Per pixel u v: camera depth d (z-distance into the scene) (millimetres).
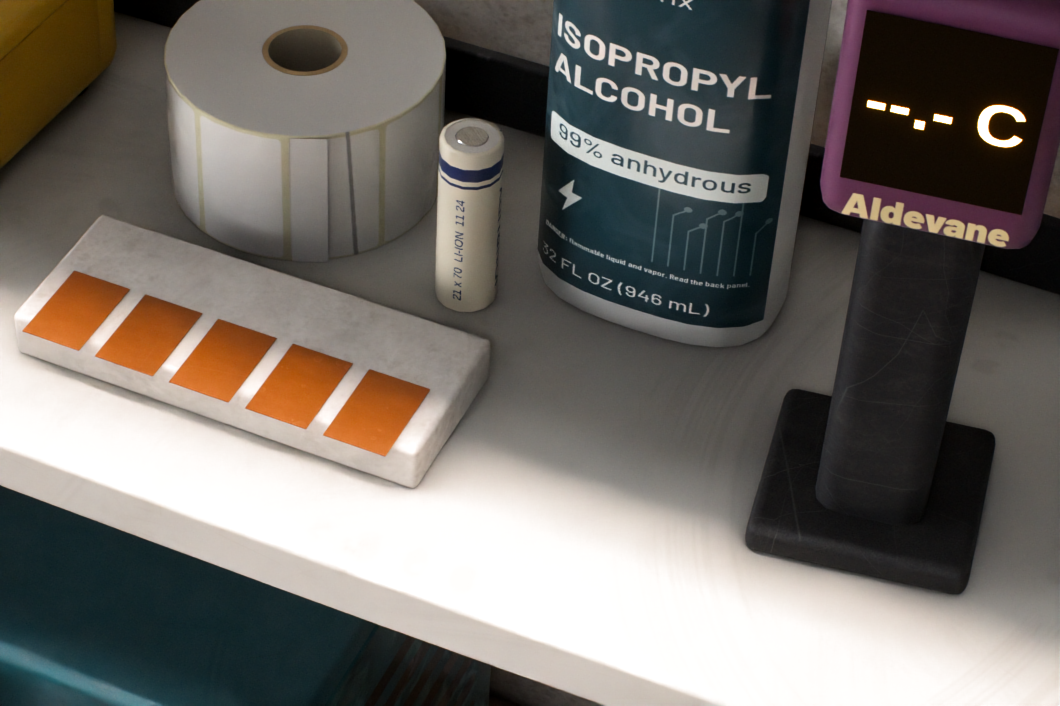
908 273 724
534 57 993
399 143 871
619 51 794
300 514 801
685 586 787
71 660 919
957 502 802
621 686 767
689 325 859
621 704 773
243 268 859
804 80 795
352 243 889
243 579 952
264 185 867
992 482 826
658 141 810
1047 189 696
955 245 713
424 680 1030
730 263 837
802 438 820
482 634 778
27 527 966
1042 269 892
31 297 844
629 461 826
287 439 820
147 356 824
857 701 755
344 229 883
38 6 890
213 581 951
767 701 754
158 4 983
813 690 758
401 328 841
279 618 939
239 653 925
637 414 842
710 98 792
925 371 747
